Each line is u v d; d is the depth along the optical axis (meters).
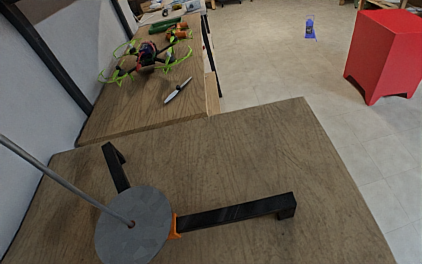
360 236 0.236
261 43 2.571
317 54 2.243
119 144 0.394
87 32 0.613
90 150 0.393
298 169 0.312
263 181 0.306
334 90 1.790
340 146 1.386
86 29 0.609
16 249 0.261
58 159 0.388
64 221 0.290
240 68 2.209
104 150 0.321
